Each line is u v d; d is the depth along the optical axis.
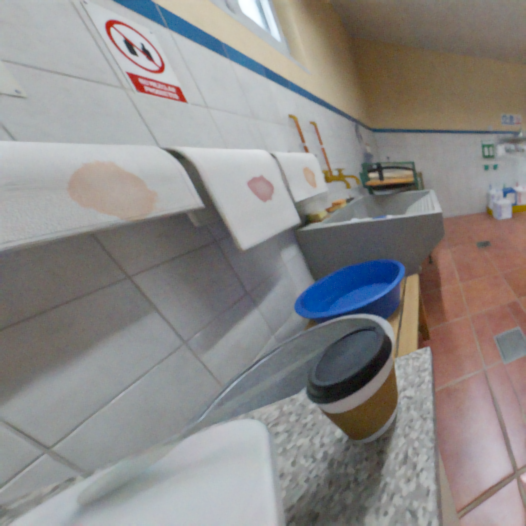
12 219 0.249
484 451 0.793
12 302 0.298
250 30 0.867
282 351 0.574
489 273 1.979
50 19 0.372
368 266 1.025
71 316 0.343
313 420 0.215
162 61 0.530
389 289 0.807
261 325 0.686
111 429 0.363
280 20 1.215
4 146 0.259
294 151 1.028
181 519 0.127
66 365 0.331
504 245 2.577
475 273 1.986
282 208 0.714
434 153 3.389
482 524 0.637
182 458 0.153
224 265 0.601
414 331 0.800
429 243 1.188
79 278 0.357
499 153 3.770
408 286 1.079
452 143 3.453
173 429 0.440
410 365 0.269
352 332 0.199
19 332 0.300
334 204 1.265
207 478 0.143
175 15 0.582
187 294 0.503
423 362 0.273
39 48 0.355
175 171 0.420
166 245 0.479
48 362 0.317
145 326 0.424
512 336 1.290
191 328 0.499
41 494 0.172
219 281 0.580
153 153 0.397
